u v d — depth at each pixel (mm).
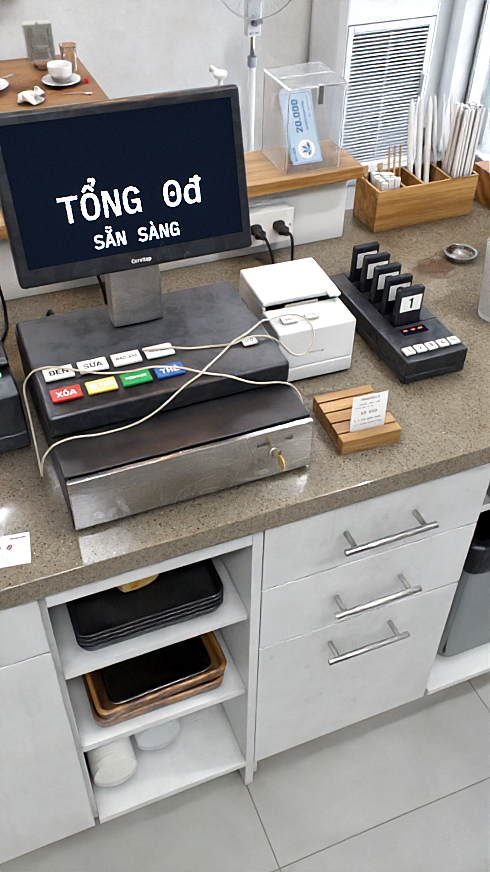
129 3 3361
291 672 1516
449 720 1878
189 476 1122
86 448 1094
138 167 1071
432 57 4048
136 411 1124
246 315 1265
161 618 1295
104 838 1675
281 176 1568
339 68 3572
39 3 3237
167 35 3497
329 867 1639
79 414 1090
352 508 1254
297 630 1426
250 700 1524
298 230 1700
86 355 1182
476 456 1256
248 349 1198
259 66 3737
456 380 1377
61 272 1090
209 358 1180
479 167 1849
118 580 1147
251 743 1641
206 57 3619
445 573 1499
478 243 1734
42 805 1473
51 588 1073
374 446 1243
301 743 1733
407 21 3539
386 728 1860
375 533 1323
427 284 1608
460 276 1632
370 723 1869
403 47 3612
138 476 1084
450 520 1386
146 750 1702
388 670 1668
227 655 1564
